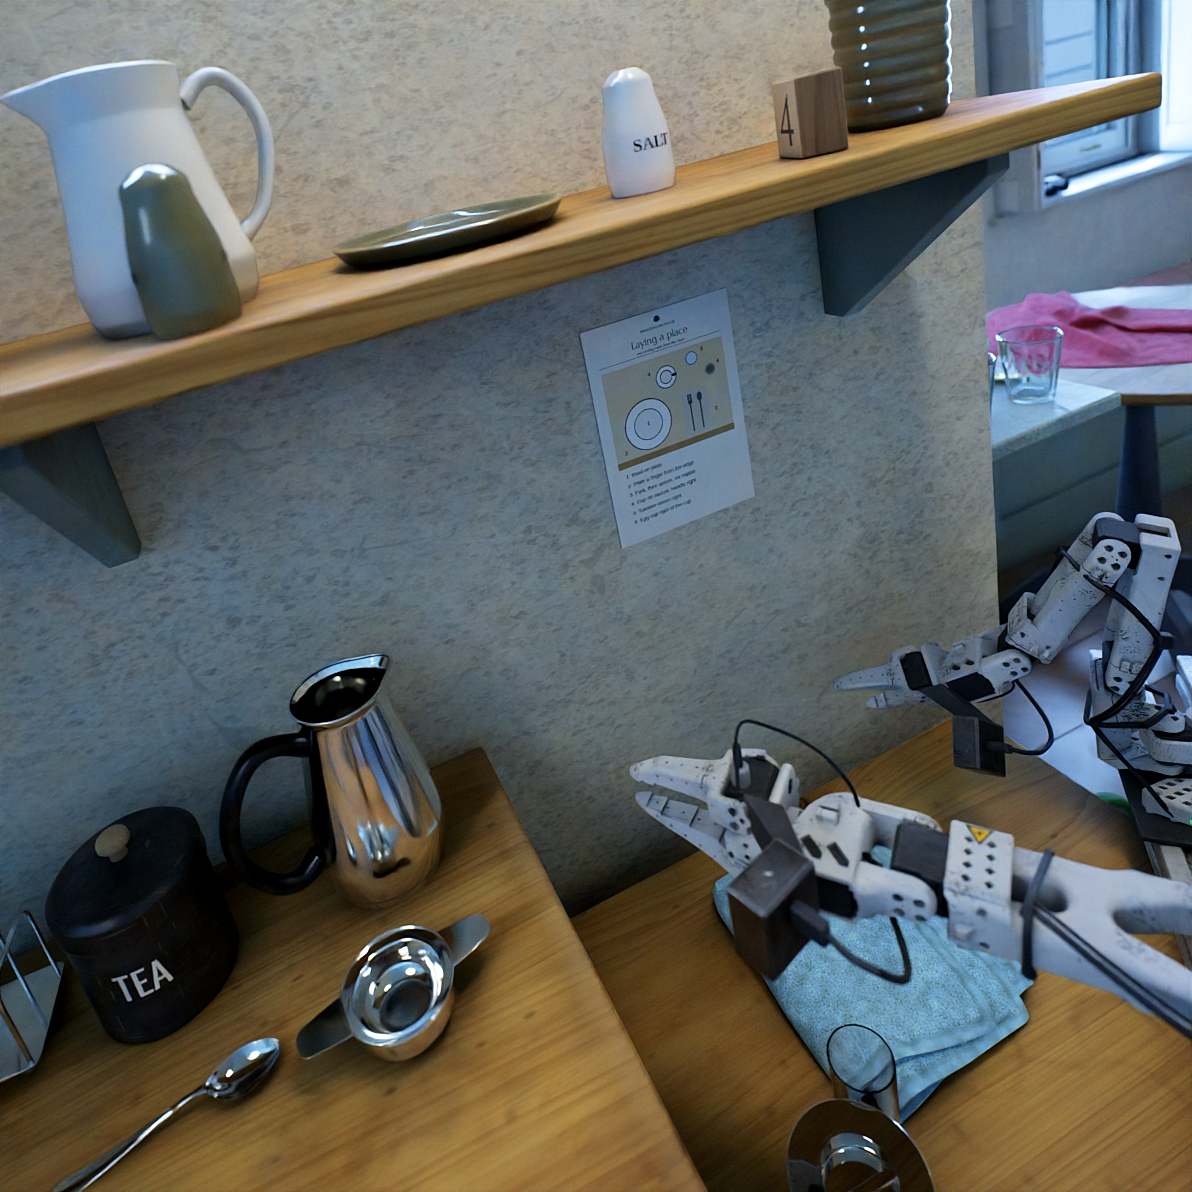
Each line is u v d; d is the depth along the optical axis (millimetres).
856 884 417
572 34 636
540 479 709
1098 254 2642
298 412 627
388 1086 466
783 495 804
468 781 676
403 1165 428
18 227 539
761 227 731
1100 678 693
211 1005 538
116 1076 508
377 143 604
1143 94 532
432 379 657
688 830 502
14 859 626
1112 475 2186
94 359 380
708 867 775
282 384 618
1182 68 2635
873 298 731
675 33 665
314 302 394
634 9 649
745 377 759
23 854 627
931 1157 538
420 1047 467
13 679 598
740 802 457
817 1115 491
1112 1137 527
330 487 648
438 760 734
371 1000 503
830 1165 477
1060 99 512
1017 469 2077
